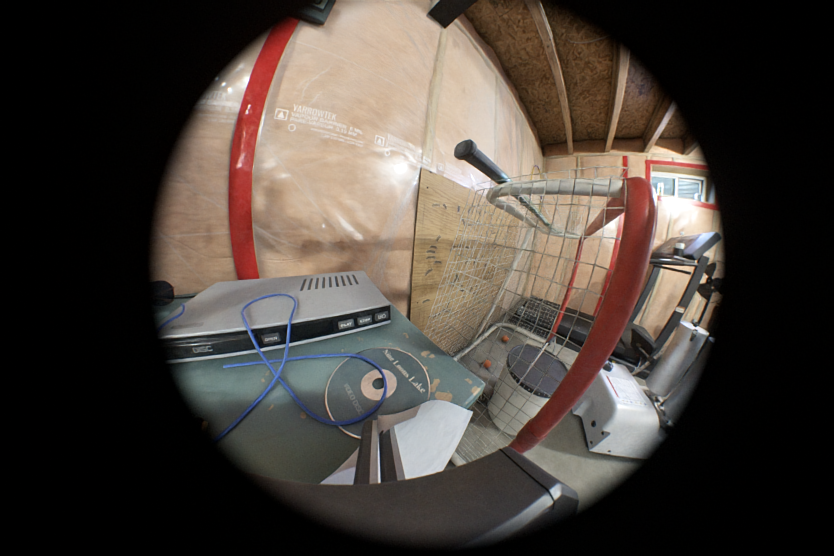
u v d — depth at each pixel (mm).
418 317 738
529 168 1465
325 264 416
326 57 222
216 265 205
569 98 875
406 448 76
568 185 197
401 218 565
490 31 501
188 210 136
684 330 278
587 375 146
